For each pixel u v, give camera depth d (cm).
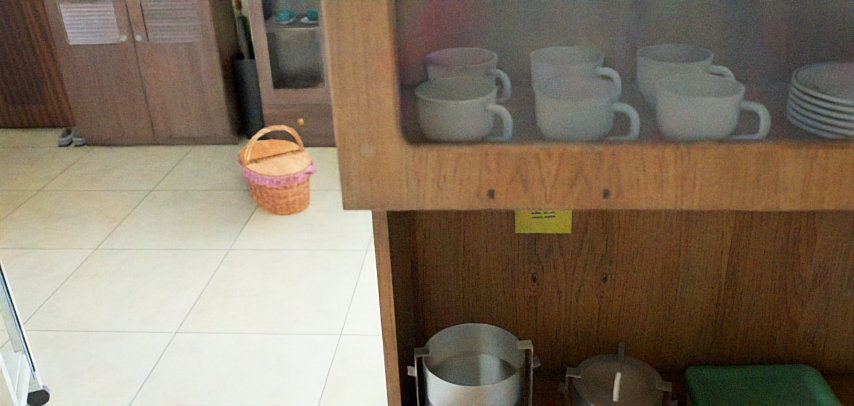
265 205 356.9
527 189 65.8
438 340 97.3
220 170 405.8
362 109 63.7
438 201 67.0
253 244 330.7
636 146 63.6
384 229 85.1
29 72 459.0
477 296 108.0
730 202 64.9
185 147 438.1
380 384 243.7
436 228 103.6
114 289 301.6
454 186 66.2
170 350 264.1
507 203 66.5
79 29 409.2
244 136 450.6
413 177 66.1
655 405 91.7
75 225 353.7
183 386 246.5
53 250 332.6
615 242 102.5
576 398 95.1
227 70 423.3
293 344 264.6
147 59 413.2
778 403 96.3
